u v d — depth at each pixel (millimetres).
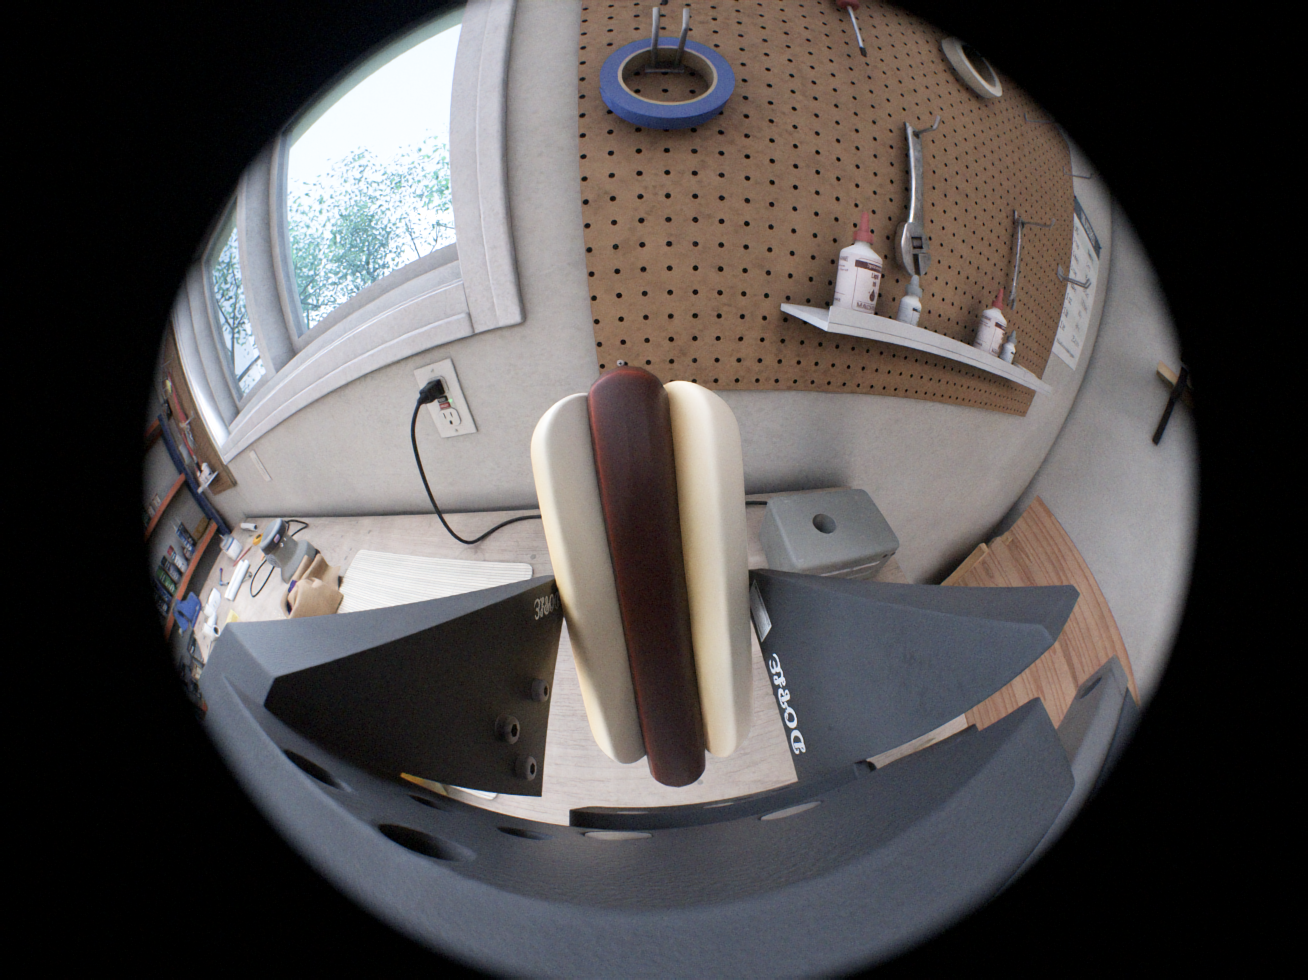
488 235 190
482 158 127
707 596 81
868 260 176
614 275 238
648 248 223
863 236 169
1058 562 403
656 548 78
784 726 60
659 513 77
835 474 477
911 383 332
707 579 80
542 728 55
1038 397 359
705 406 69
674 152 155
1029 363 279
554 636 80
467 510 461
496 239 195
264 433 235
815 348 301
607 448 72
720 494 73
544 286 253
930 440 439
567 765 183
